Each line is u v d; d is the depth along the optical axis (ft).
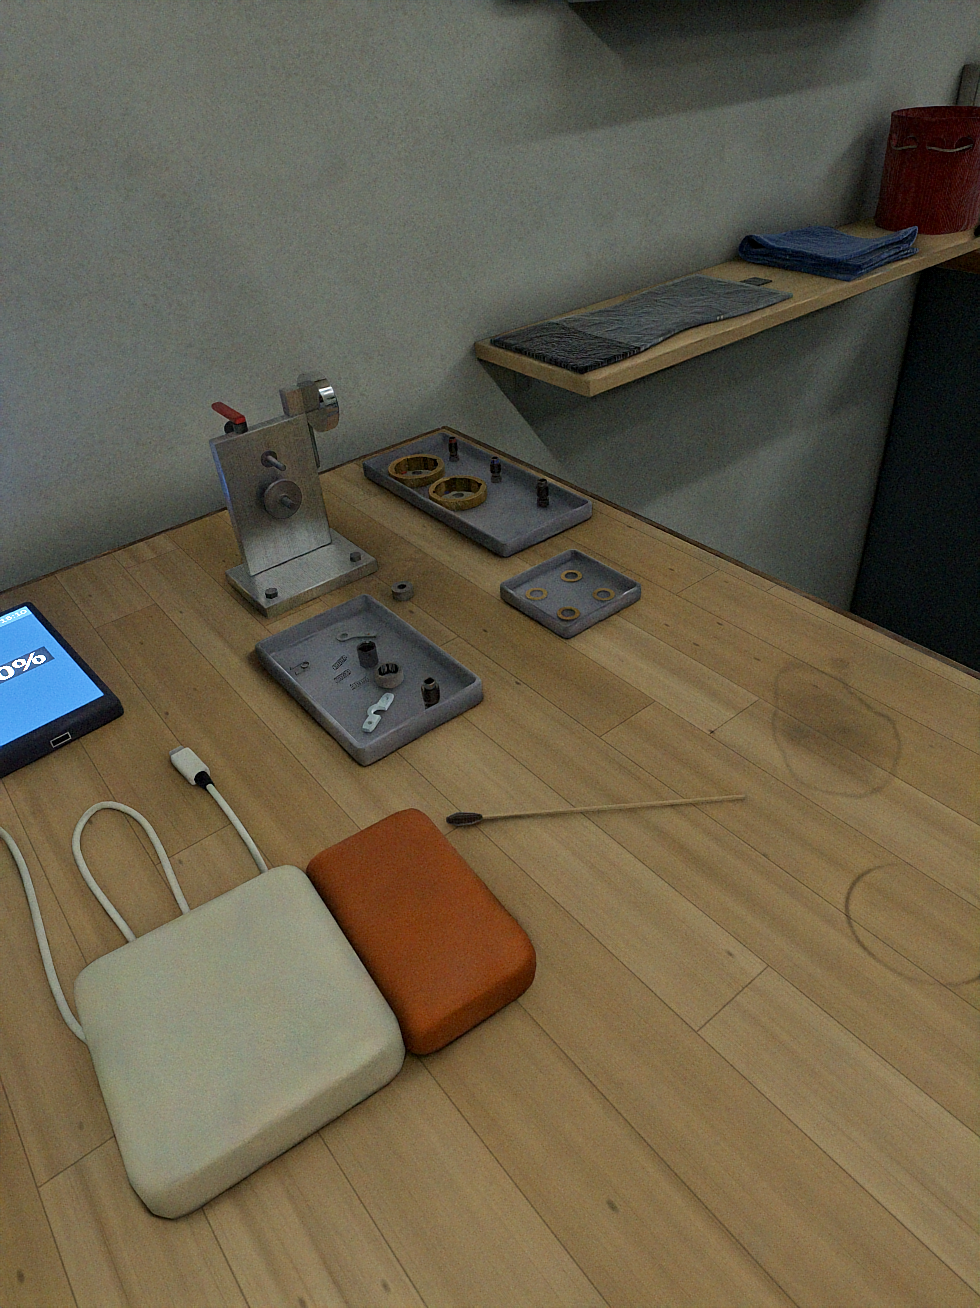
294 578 2.022
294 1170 1.016
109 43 1.857
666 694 1.651
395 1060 1.051
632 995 1.165
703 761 1.504
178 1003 1.063
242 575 2.049
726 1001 1.148
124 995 1.077
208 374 2.316
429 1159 1.016
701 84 2.922
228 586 2.077
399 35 2.232
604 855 1.356
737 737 1.545
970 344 4.257
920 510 4.851
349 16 2.136
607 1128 1.030
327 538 2.131
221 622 1.955
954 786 1.417
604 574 1.969
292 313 2.387
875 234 3.576
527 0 2.405
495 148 2.549
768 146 3.252
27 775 1.595
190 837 1.446
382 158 2.350
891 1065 1.064
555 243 2.838
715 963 1.194
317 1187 0.999
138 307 2.133
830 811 1.394
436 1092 1.079
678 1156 0.999
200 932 1.144
